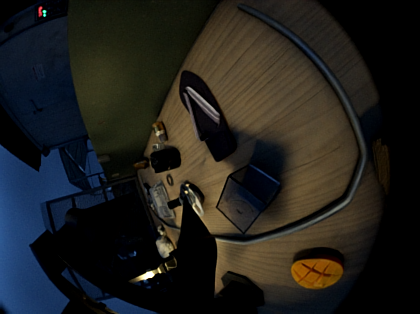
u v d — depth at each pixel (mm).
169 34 191
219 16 134
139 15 125
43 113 1116
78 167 5089
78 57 156
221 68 204
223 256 341
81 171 5675
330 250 57
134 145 690
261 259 206
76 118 1629
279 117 143
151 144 676
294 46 65
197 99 263
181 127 395
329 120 68
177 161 436
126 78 280
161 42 208
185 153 413
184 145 406
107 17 104
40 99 855
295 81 96
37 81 639
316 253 84
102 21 108
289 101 119
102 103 325
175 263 597
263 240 191
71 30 90
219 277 378
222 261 349
